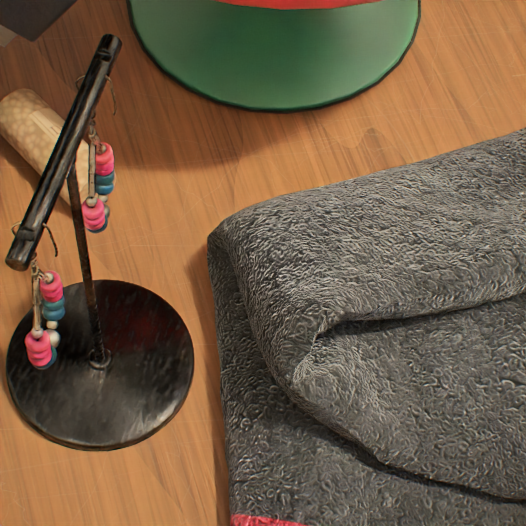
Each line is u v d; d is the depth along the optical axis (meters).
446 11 0.493
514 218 0.414
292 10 0.470
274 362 0.369
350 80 0.469
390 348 0.392
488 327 0.397
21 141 0.441
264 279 0.386
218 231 0.411
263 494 0.376
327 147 0.460
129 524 0.388
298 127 0.464
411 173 0.429
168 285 0.429
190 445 0.401
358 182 0.422
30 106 0.443
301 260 0.385
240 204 0.446
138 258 0.434
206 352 0.417
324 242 0.391
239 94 0.465
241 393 0.394
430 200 0.417
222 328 0.407
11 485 0.393
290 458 0.379
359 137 0.462
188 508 0.391
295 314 0.368
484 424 0.381
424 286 0.386
